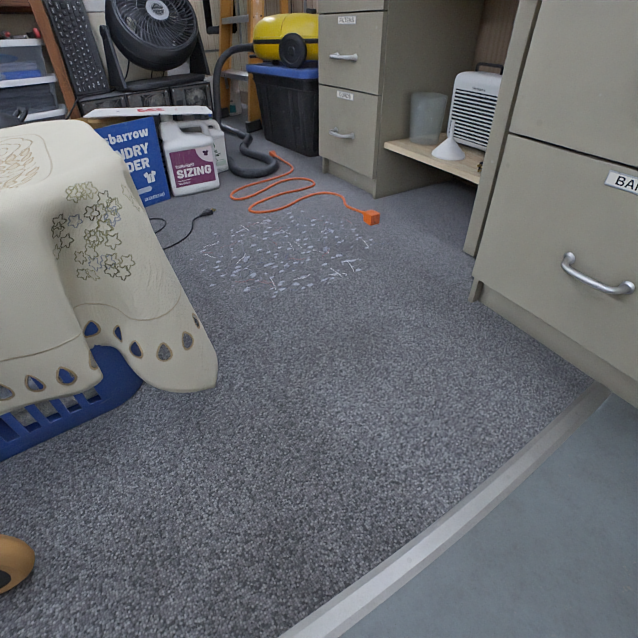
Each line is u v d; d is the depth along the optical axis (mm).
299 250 1040
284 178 1492
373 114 1133
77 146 518
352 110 1209
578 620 381
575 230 565
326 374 691
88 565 435
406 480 526
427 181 1403
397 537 463
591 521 461
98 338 528
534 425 586
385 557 444
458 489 510
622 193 488
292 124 1689
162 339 506
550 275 631
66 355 432
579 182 534
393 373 688
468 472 530
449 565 432
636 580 408
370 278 928
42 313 394
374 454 561
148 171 1257
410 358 716
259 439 586
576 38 470
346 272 951
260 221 1187
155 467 546
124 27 1201
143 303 470
